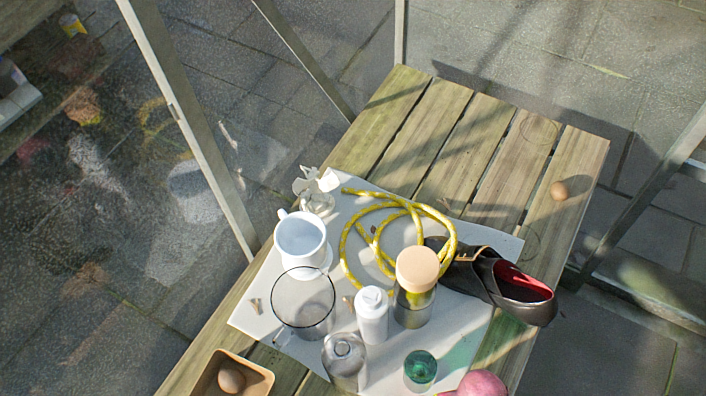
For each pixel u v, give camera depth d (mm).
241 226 899
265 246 951
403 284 710
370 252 937
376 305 710
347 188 999
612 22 2424
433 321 863
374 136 1081
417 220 938
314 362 834
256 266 930
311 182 926
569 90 2200
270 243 954
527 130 1076
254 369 813
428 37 2405
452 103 1123
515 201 985
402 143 1069
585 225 1850
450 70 2285
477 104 1119
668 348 1602
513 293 850
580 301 1695
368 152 1059
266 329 866
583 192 991
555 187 965
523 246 933
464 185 1008
